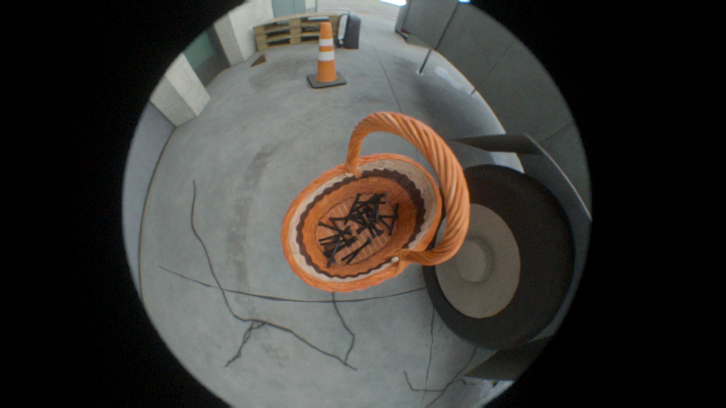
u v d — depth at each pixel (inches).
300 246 14.09
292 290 19.61
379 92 33.97
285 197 23.30
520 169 37.42
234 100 28.77
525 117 7.66
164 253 15.37
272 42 44.39
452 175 3.89
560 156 4.75
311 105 29.67
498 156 35.42
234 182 22.71
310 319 18.64
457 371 16.45
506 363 4.23
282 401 11.13
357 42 40.78
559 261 3.15
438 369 16.88
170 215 18.05
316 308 19.31
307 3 62.03
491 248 10.90
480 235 12.53
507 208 7.97
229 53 29.41
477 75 11.94
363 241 22.44
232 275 18.46
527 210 6.04
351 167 11.34
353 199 23.85
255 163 24.21
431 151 4.06
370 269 15.18
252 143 25.30
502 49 5.70
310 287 20.14
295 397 12.27
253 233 21.02
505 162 35.57
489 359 6.78
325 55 24.38
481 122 39.65
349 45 41.98
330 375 15.52
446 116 35.42
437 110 35.53
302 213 14.44
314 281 10.44
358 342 18.30
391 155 14.15
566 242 2.98
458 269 14.41
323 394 13.57
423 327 19.89
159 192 18.33
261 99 29.29
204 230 19.38
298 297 19.43
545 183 7.06
